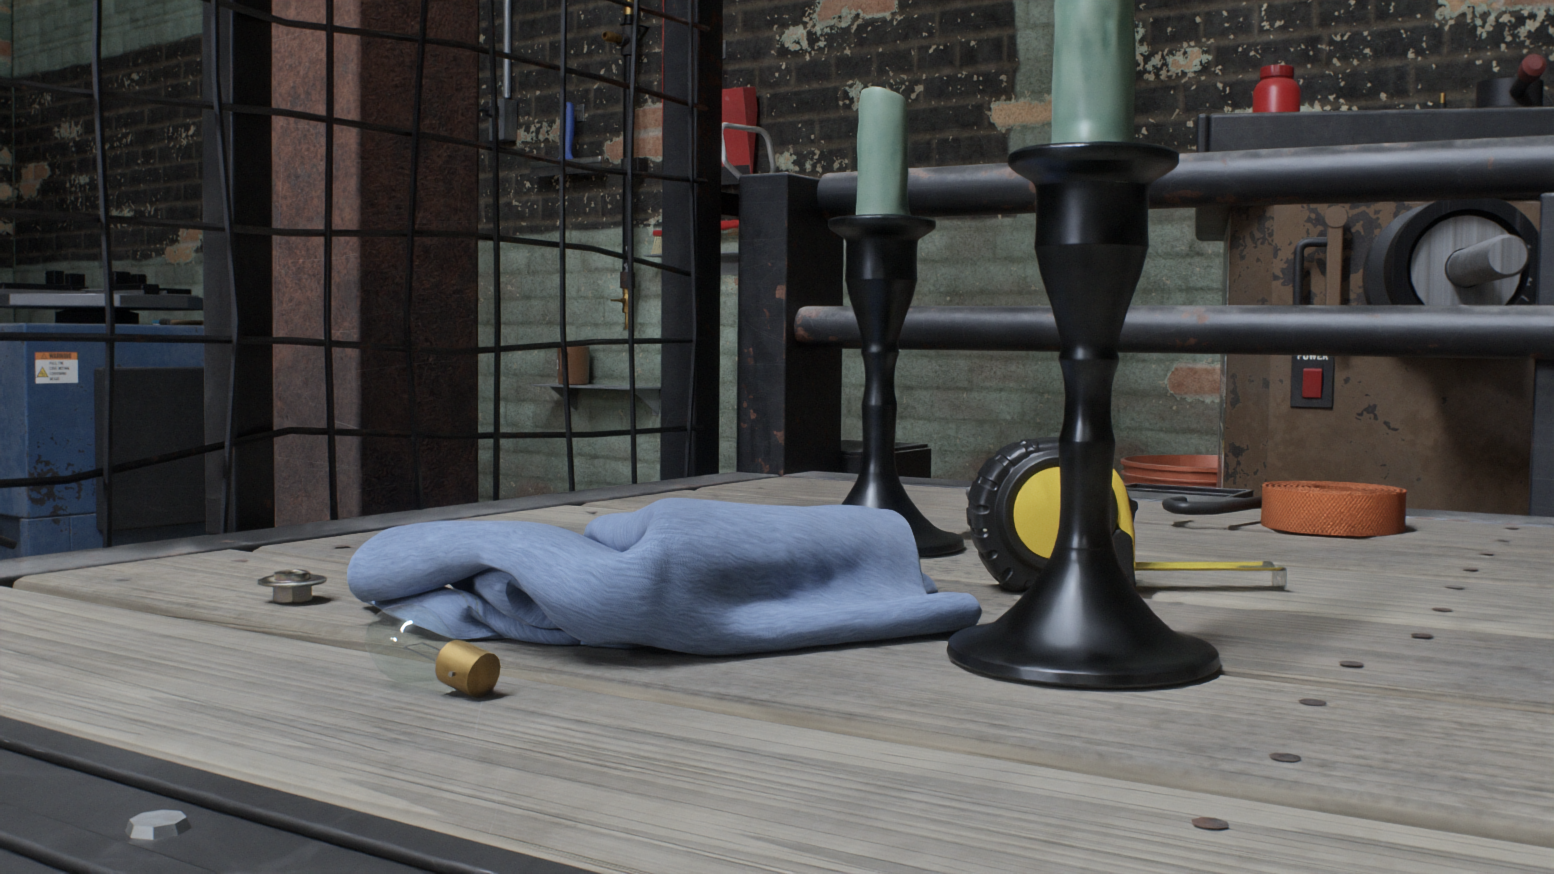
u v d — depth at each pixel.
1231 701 0.469
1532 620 0.614
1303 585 0.702
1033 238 3.050
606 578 0.500
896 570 0.601
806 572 0.555
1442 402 1.776
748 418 1.281
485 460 4.059
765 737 0.423
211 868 0.301
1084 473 0.515
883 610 0.551
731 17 3.491
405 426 1.113
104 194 0.776
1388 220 1.781
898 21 3.219
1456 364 1.769
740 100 3.394
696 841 0.334
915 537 0.789
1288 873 0.315
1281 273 1.818
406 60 1.097
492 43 1.020
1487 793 0.372
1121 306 0.510
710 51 1.252
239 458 0.870
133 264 5.094
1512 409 1.755
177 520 3.538
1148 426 2.920
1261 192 1.096
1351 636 0.580
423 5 0.964
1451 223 1.573
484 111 3.868
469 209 1.154
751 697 0.470
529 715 0.444
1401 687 0.495
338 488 1.093
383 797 0.363
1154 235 2.893
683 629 0.512
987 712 0.454
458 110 1.140
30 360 3.276
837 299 1.330
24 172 5.531
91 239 5.252
